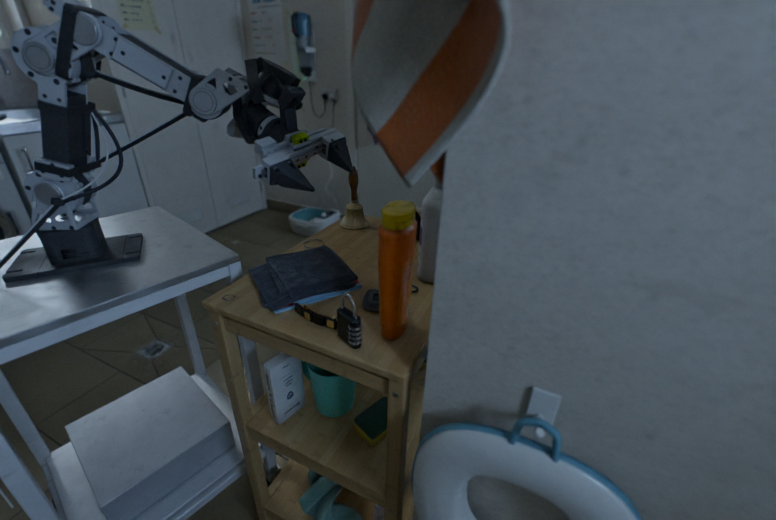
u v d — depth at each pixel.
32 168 1.785
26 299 0.628
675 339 0.350
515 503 0.535
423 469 0.511
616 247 0.340
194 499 0.937
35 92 2.244
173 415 1.018
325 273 0.727
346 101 2.611
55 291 0.651
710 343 0.338
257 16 2.638
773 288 0.301
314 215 3.059
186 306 1.171
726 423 0.361
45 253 0.752
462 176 0.375
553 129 0.323
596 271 0.356
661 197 0.309
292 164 0.610
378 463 0.746
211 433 0.973
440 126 0.355
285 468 1.049
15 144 1.744
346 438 0.794
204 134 2.626
